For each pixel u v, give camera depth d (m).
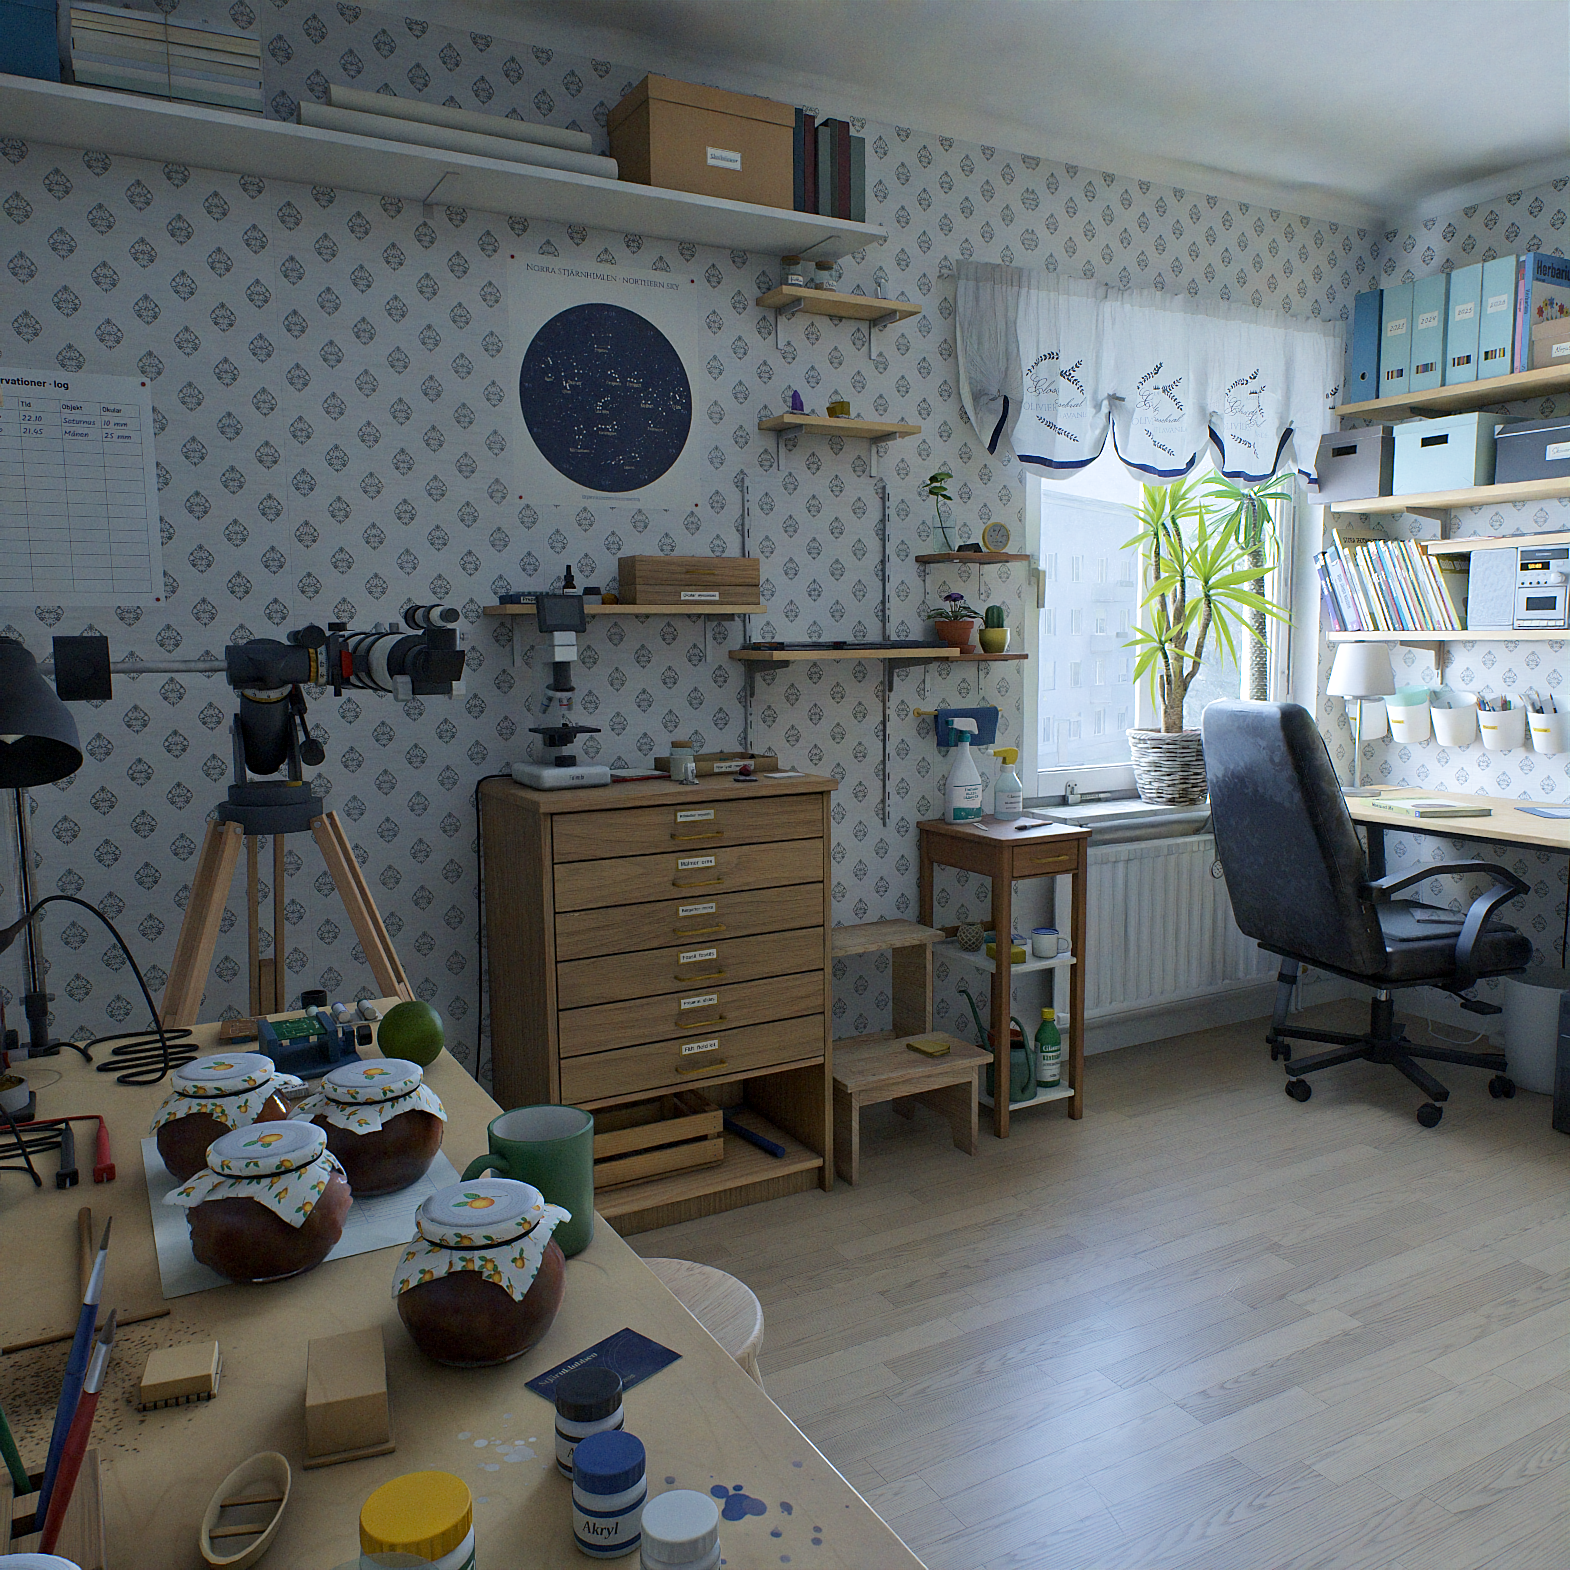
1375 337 3.740
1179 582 3.577
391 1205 1.054
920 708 3.313
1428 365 3.606
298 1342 0.852
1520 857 3.744
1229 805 3.336
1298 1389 2.074
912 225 3.159
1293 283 3.825
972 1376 2.119
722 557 2.812
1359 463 3.767
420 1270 0.810
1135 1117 3.239
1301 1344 2.204
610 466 2.838
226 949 2.548
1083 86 3.014
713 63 2.846
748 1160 2.808
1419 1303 2.334
